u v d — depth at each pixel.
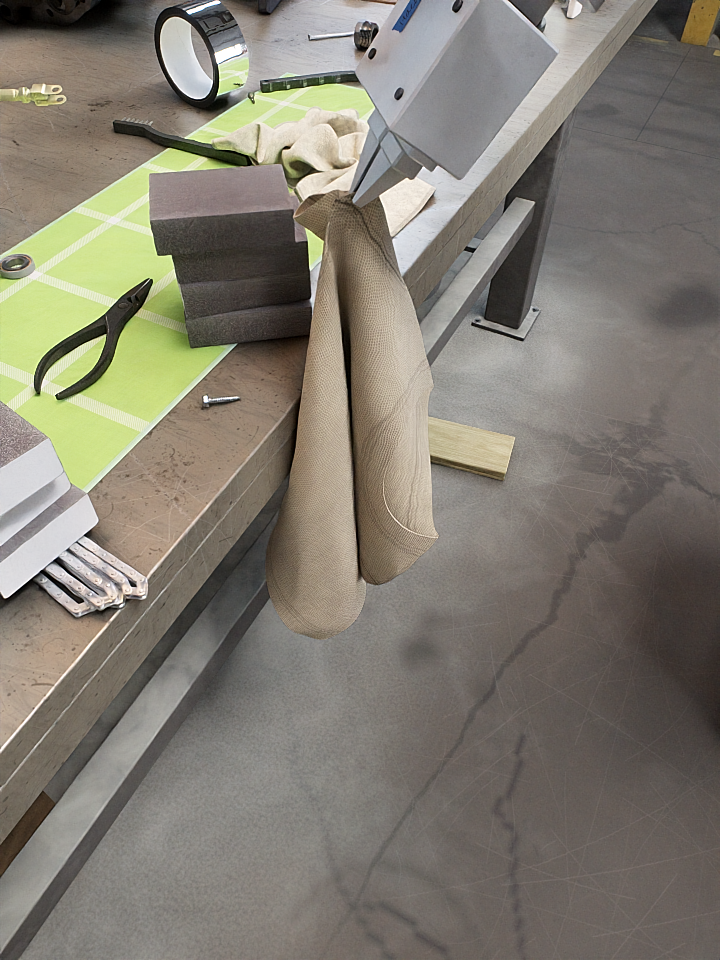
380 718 1.228
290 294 0.571
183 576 0.478
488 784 1.160
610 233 2.287
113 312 0.593
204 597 1.146
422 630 1.341
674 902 1.055
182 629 1.108
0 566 0.396
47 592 0.427
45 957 0.994
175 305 0.618
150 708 0.849
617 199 2.433
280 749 1.190
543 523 1.513
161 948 1.004
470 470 1.596
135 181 0.760
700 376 1.836
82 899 1.041
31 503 0.407
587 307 2.022
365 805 1.135
